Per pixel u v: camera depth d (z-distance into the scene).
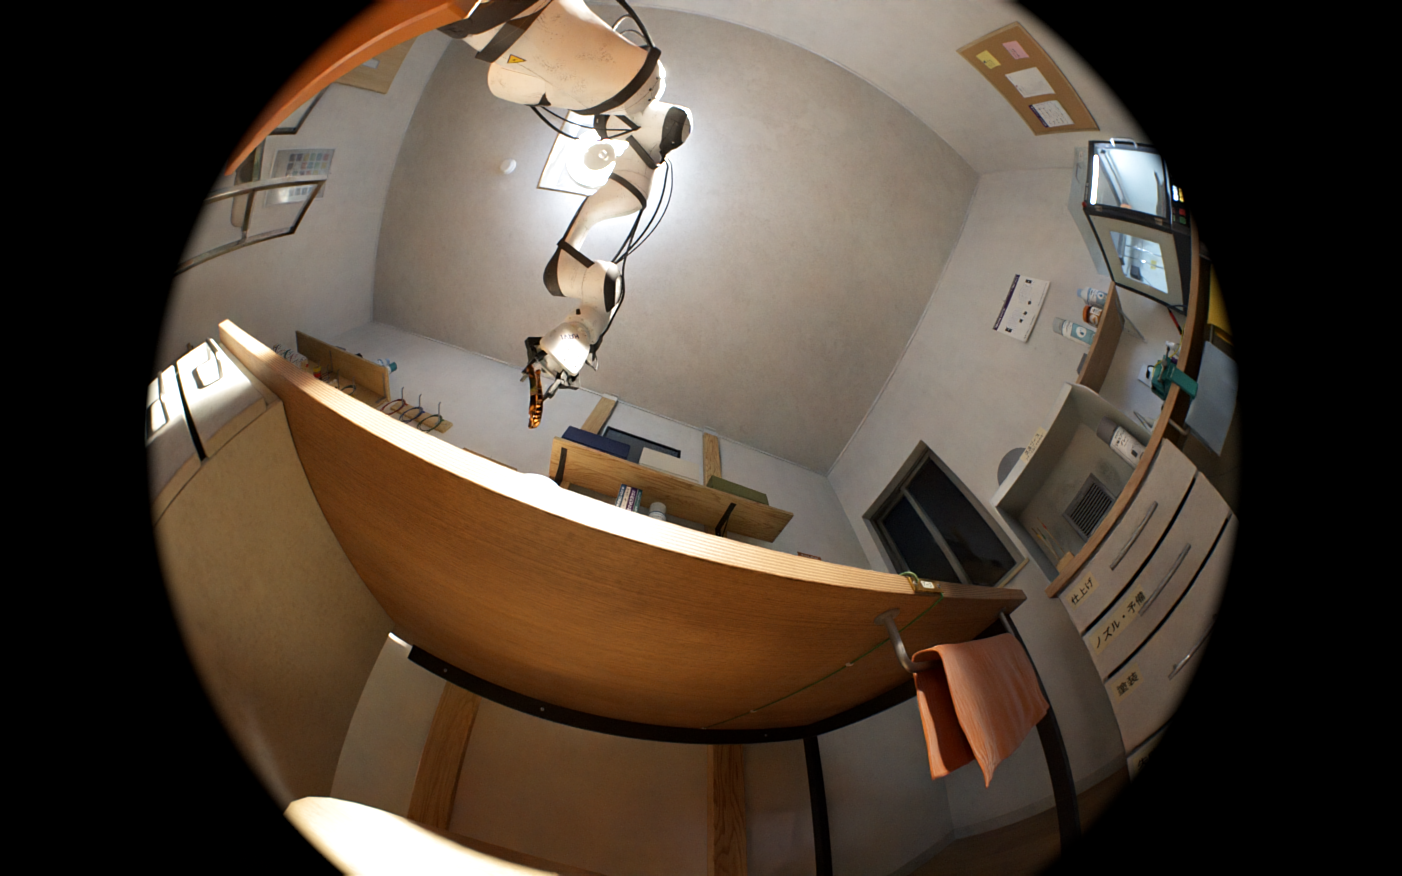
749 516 1.228
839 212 1.298
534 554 0.184
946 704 0.166
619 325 1.684
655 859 0.267
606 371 1.832
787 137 1.080
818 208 1.299
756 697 0.369
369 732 0.219
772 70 0.821
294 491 0.144
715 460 1.712
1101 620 0.153
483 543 0.182
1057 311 0.630
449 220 1.231
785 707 0.430
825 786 0.498
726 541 0.201
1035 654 0.461
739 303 1.616
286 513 0.130
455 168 1.038
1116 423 0.262
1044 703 0.127
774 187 1.255
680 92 0.940
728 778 0.480
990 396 1.016
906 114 0.844
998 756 0.088
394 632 0.408
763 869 0.259
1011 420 0.883
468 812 0.214
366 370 0.936
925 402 1.447
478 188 1.154
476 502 0.161
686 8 0.514
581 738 0.498
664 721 0.495
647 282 1.557
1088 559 0.238
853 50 0.552
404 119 0.633
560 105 0.208
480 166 1.072
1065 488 0.500
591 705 0.442
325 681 0.134
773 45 0.699
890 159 1.060
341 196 0.611
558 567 0.190
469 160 1.030
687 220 1.374
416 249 1.287
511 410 1.419
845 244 1.396
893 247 1.366
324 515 0.197
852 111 0.920
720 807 0.406
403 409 1.036
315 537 0.178
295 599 0.125
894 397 1.719
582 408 1.699
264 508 0.095
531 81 0.159
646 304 1.623
